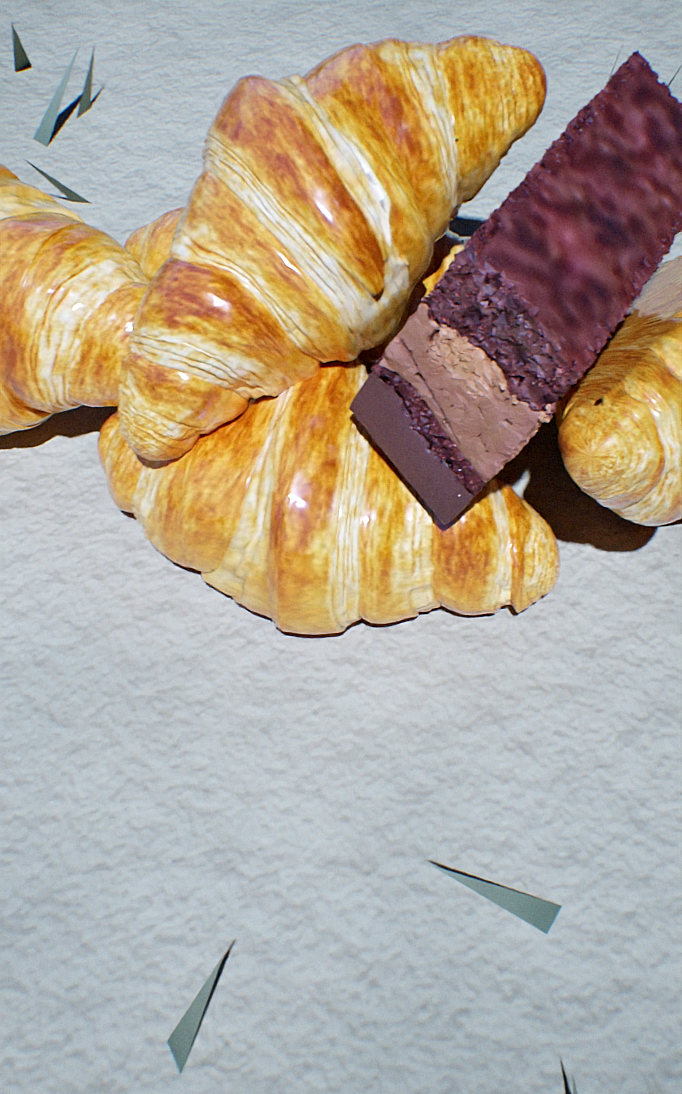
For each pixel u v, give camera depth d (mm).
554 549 428
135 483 439
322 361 409
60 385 441
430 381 373
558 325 350
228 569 423
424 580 414
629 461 370
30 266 429
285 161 377
